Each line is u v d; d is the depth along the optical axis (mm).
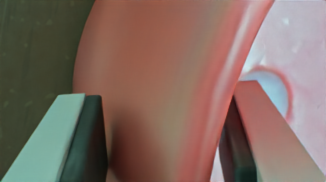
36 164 85
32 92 174
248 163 82
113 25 132
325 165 190
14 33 171
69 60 176
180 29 91
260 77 179
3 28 170
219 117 82
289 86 183
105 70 127
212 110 82
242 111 98
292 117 185
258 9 82
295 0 181
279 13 180
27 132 176
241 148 87
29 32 172
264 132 89
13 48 172
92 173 93
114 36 128
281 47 181
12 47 172
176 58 89
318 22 184
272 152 83
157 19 103
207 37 83
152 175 88
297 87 184
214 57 81
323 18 184
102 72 129
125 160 101
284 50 182
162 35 97
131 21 119
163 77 91
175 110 84
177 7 96
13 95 173
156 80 94
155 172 87
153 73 96
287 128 90
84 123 100
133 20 118
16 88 173
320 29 184
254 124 92
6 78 172
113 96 116
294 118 185
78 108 105
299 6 182
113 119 114
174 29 93
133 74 106
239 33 81
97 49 141
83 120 101
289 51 182
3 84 172
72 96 111
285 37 181
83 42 166
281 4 180
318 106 187
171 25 95
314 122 187
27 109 175
